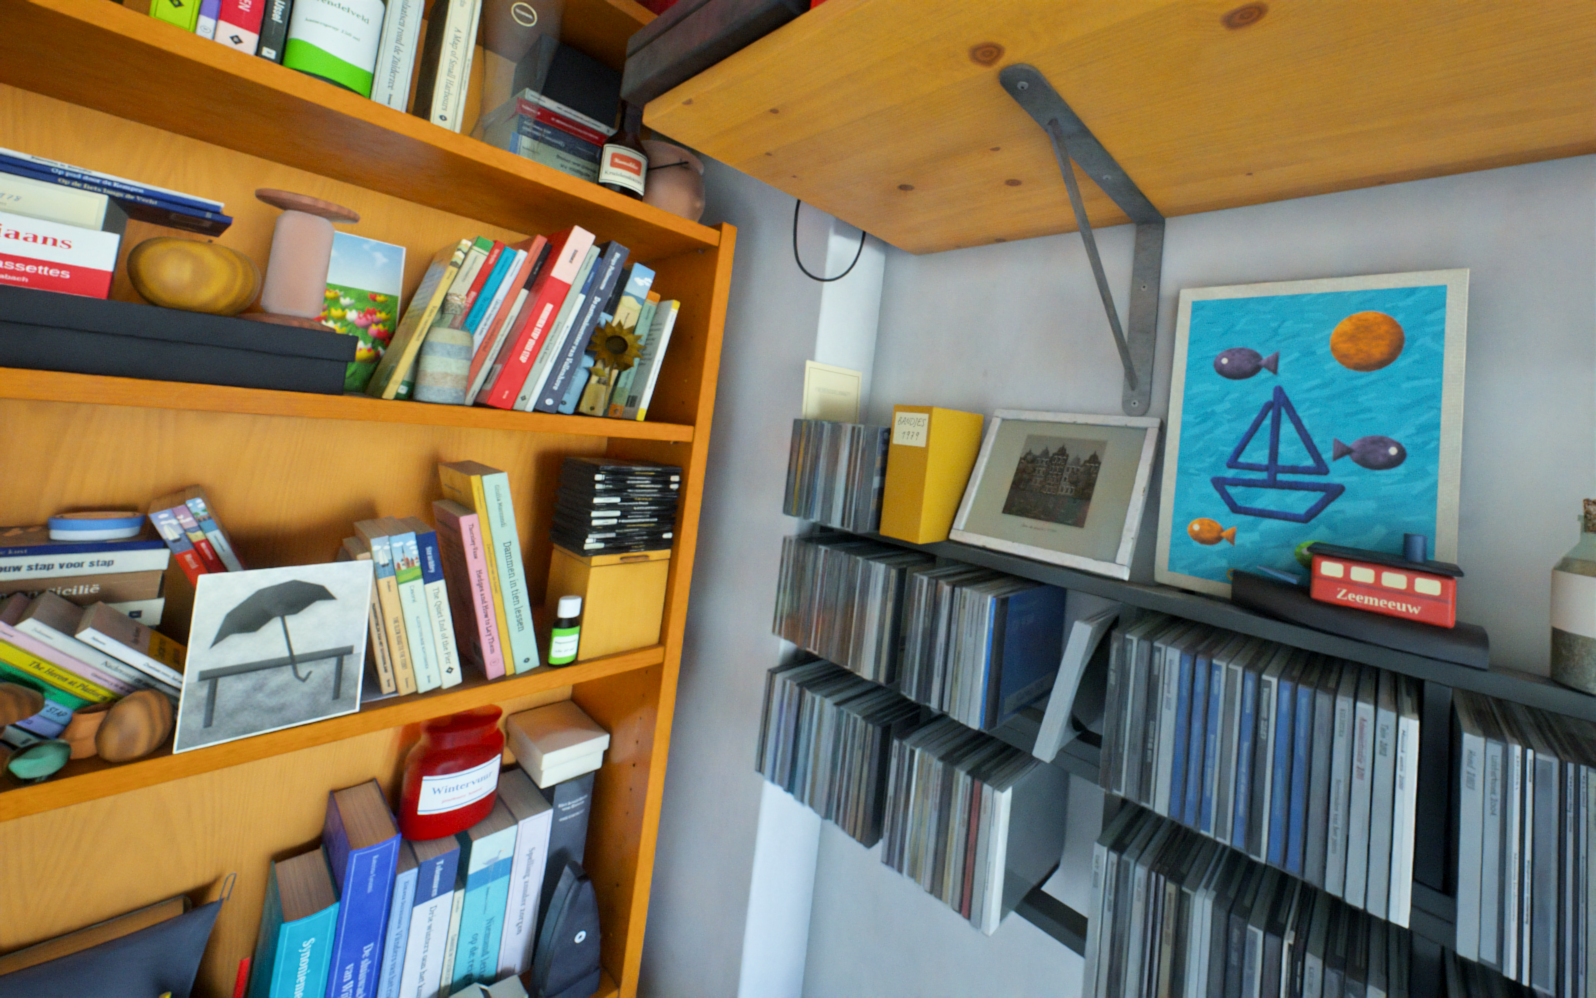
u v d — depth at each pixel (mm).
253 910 681
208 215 492
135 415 603
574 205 713
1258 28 346
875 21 373
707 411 818
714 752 825
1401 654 404
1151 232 634
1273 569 469
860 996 755
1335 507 476
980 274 773
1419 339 461
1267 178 521
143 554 548
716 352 825
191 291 477
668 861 861
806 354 804
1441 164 471
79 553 521
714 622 861
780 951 785
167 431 619
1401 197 507
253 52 493
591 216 748
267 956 621
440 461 798
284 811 697
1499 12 317
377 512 750
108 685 478
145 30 444
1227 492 526
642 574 772
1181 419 560
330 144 602
